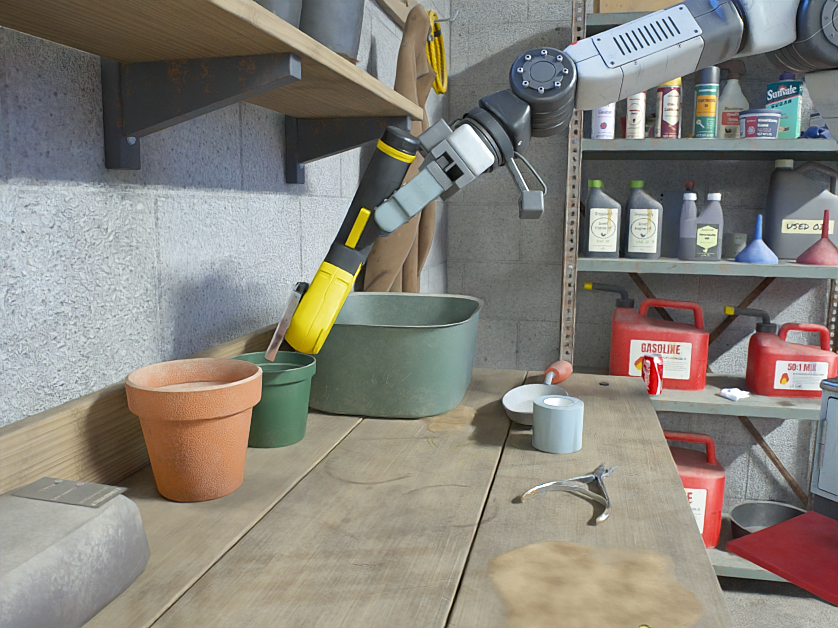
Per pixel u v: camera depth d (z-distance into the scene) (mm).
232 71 611
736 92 1989
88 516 430
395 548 520
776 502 2182
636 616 425
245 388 587
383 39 1549
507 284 2389
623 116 2215
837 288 2142
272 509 585
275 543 525
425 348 808
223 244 887
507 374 1073
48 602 376
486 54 2285
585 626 415
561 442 721
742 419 2251
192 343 823
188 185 800
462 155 666
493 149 692
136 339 715
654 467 685
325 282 667
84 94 620
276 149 1030
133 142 659
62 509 439
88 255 637
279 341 645
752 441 2276
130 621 419
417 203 669
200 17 483
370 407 836
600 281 2314
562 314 1947
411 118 1040
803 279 2162
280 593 456
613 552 506
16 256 552
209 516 568
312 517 571
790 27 689
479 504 599
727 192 2177
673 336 2010
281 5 657
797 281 2167
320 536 537
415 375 816
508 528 553
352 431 794
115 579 432
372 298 1104
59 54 586
